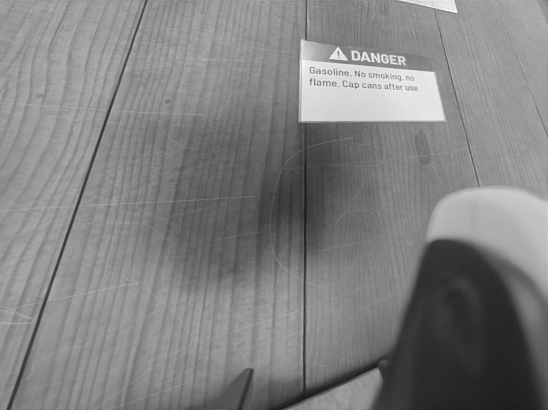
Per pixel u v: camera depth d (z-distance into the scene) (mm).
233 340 109
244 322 113
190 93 142
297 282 126
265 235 129
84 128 118
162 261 111
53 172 109
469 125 216
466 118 218
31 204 103
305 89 167
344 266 137
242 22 172
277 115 156
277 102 159
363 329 129
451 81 230
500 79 260
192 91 143
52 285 96
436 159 189
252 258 123
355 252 142
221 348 107
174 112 135
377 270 143
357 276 138
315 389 113
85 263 102
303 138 156
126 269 106
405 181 172
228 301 114
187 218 120
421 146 188
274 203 136
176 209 120
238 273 119
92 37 134
